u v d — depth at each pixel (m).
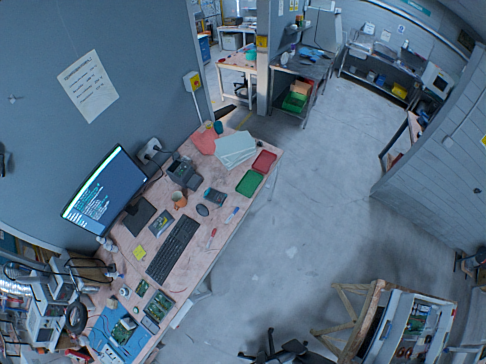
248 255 1.676
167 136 1.163
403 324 0.442
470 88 0.372
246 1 3.236
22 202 0.368
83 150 0.643
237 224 0.991
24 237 0.382
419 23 1.349
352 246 1.629
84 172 0.691
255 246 1.719
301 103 2.528
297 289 1.470
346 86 3.224
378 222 1.727
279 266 1.602
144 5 0.488
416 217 1.558
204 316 1.370
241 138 1.143
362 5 1.970
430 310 0.447
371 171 2.089
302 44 2.449
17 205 0.340
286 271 1.571
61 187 0.580
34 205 0.440
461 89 0.457
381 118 2.676
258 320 1.339
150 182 1.126
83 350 0.478
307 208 1.893
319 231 1.751
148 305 0.747
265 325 1.308
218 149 1.105
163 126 1.086
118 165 0.731
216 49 4.552
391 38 2.172
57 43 0.272
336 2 2.259
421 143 1.022
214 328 1.305
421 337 0.401
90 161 0.705
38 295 0.341
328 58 2.101
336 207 1.873
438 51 1.494
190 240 0.950
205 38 3.323
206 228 0.984
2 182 0.246
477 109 0.398
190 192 1.106
